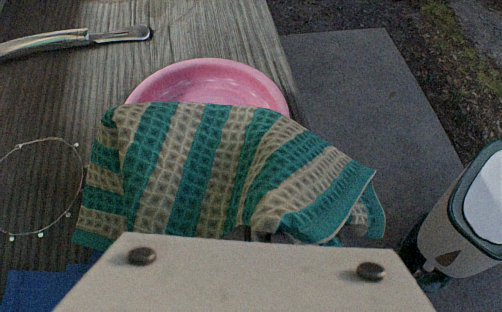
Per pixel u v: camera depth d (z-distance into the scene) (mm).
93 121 299
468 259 794
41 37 328
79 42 337
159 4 386
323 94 1525
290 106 304
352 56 1652
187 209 196
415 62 1634
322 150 216
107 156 224
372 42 1708
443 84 1559
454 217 775
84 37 336
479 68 1620
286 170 176
